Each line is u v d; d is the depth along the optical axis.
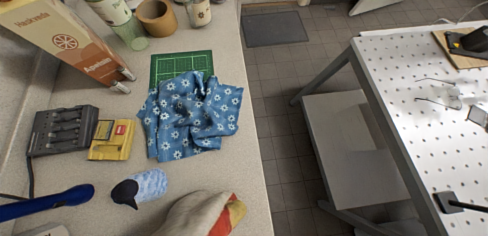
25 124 0.302
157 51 0.398
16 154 0.284
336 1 1.718
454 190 0.447
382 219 1.064
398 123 0.510
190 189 0.296
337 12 1.695
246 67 1.445
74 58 0.269
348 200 0.888
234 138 0.329
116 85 0.317
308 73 1.435
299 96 1.141
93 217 0.278
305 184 1.127
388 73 0.573
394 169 0.947
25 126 0.301
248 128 0.336
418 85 0.558
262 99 1.341
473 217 0.425
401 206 1.091
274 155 1.190
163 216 0.280
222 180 0.302
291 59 1.482
